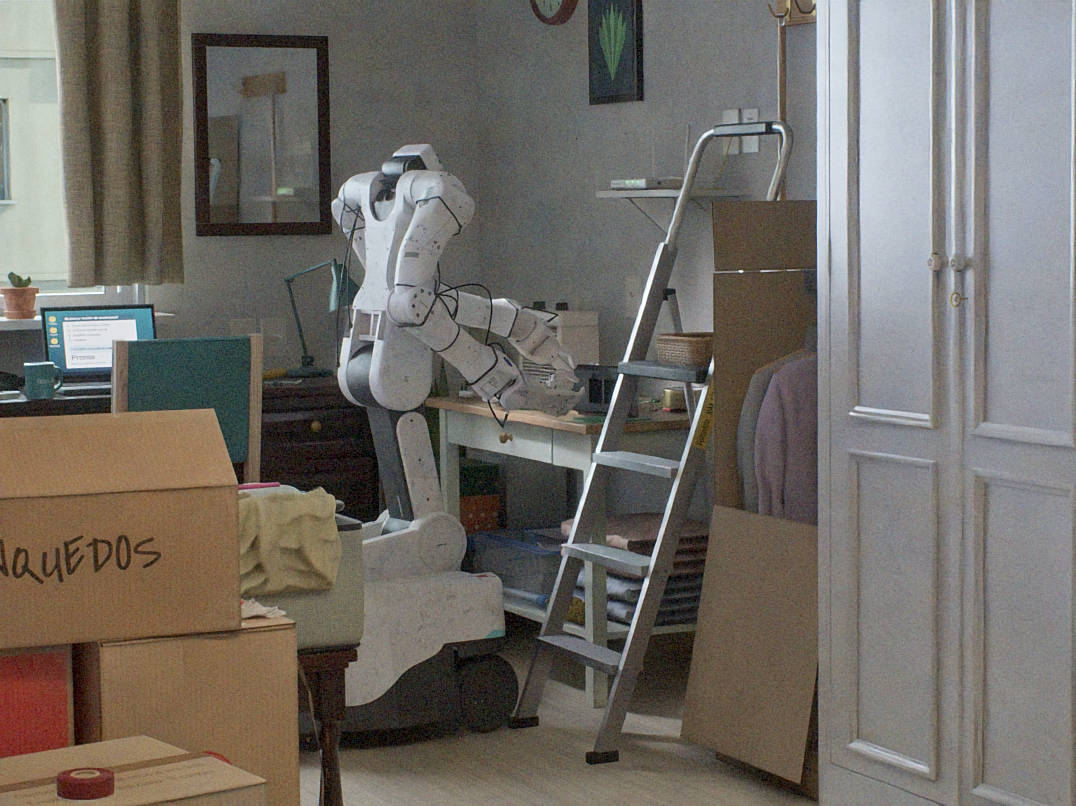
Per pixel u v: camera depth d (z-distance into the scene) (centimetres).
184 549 304.3
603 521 581.6
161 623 303.9
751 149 603.6
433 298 535.1
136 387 623.7
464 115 753.0
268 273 727.2
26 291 678.2
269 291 727.7
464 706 553.0
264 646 311.0
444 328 537.9
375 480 684.2
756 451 508.1
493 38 741.7
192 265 716.1
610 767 522.9
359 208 568.1
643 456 555.9
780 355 529.4
